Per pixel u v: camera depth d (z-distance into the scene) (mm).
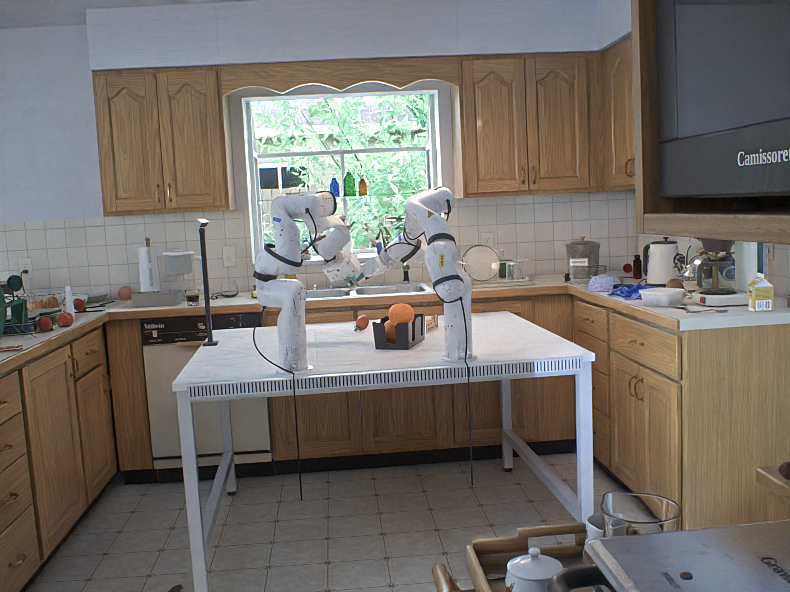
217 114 4026
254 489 3852
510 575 1199
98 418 3602
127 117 3995
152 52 3959
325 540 3210
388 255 3041
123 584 2889
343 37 4024
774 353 2736
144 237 4372
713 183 642
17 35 4208
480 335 3210
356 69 4076
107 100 3976
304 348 2647
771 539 714
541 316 3997
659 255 3518
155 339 3833
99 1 3802
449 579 1371
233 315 3851
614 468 3449
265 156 4806
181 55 3972
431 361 2725
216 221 4393
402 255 3036
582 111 4170
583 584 697
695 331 2704
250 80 4041
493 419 4017
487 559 1378
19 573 2604
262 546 3179
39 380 2924
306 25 4003
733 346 2721
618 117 3938
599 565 700
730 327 2712
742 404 2747
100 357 3686
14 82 4234
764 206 768
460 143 4175
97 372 3626
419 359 2772
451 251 2614
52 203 4321
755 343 2726
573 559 1383
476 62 4099
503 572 1349
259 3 3973
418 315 3180
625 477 3318
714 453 2759
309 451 3959
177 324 3834
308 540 3218
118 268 4380
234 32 3980
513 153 4174
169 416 3884
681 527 2824
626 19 3718
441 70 4110
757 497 2791
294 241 2605
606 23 3985
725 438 2756
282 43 4004
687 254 3745
